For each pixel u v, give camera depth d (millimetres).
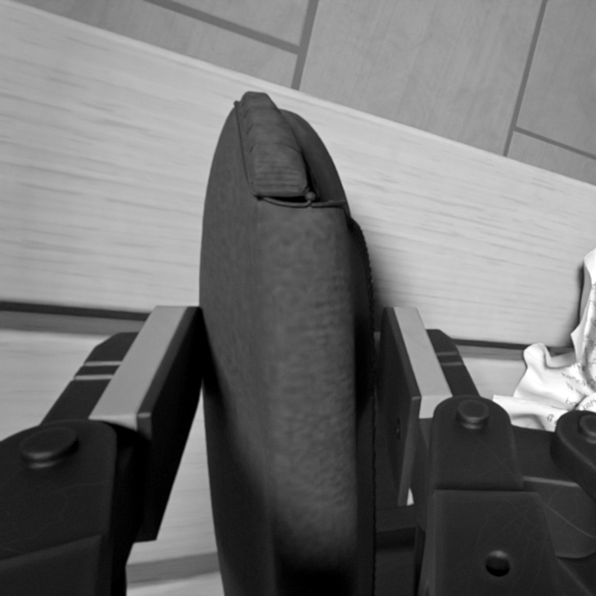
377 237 184
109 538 53
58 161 136
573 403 227
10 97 129
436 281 200
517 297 221
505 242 212
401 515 215
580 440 80
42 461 58
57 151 135
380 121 176
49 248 139
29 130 132
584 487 76
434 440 74
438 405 82
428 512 65
